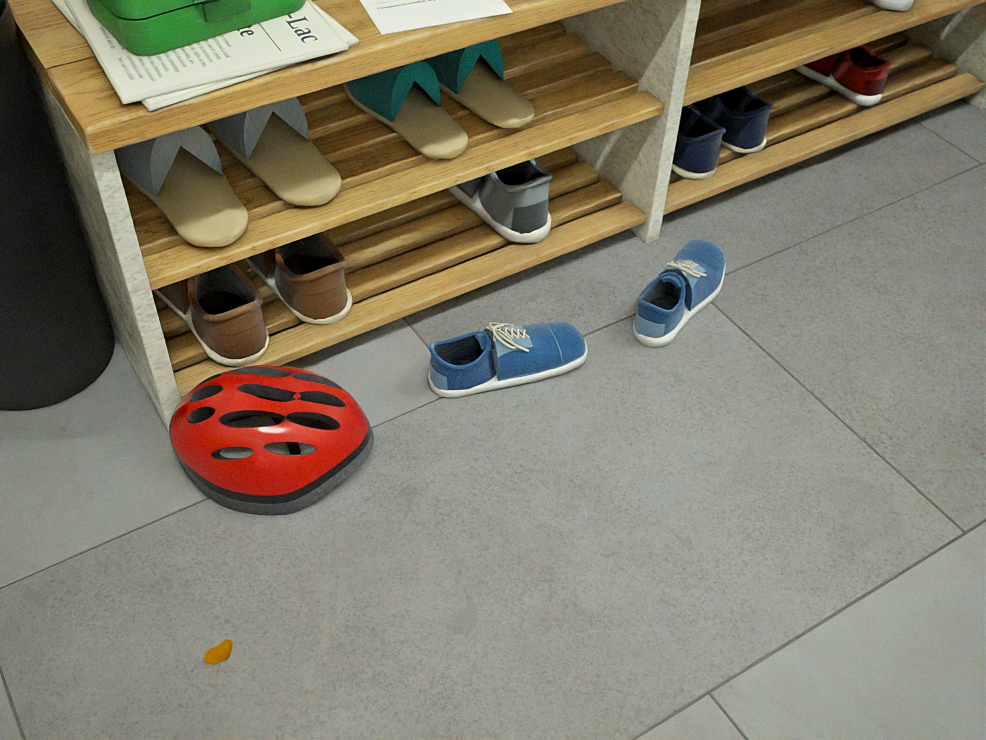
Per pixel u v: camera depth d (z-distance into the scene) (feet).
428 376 4.564
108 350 4.595
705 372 4.701
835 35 5.212
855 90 5.887
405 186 4.279
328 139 4.484
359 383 4.593
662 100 4.754
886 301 5.057
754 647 3.783
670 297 4.922
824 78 6.009
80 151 3.505
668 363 4.732
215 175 4.219
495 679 3.668
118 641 3.723
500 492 4.216
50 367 4.315
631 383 4.642
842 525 4.158
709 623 3.843
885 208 5.551
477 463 4.313
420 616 3.827
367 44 3.651
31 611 3.793
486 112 4.579
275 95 3.548
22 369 4.259
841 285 5.125
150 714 3.544
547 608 3.865
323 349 4.726
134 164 4.125
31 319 4.123
